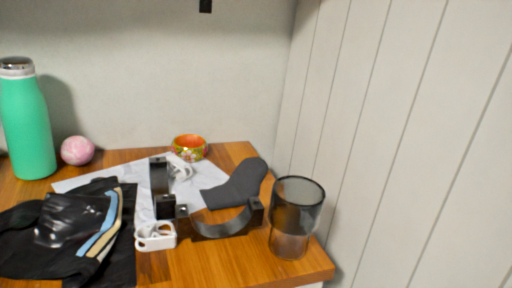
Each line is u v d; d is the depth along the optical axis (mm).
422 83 484
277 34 819
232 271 545
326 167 722
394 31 526
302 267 568
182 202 674
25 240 534
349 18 623
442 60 452
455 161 443
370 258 609
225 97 849
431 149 476
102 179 669
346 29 633
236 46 800
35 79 623
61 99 729
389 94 543
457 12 428
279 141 925
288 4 795
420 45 483
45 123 652
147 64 753
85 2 664
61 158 756
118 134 803
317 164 754
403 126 520
